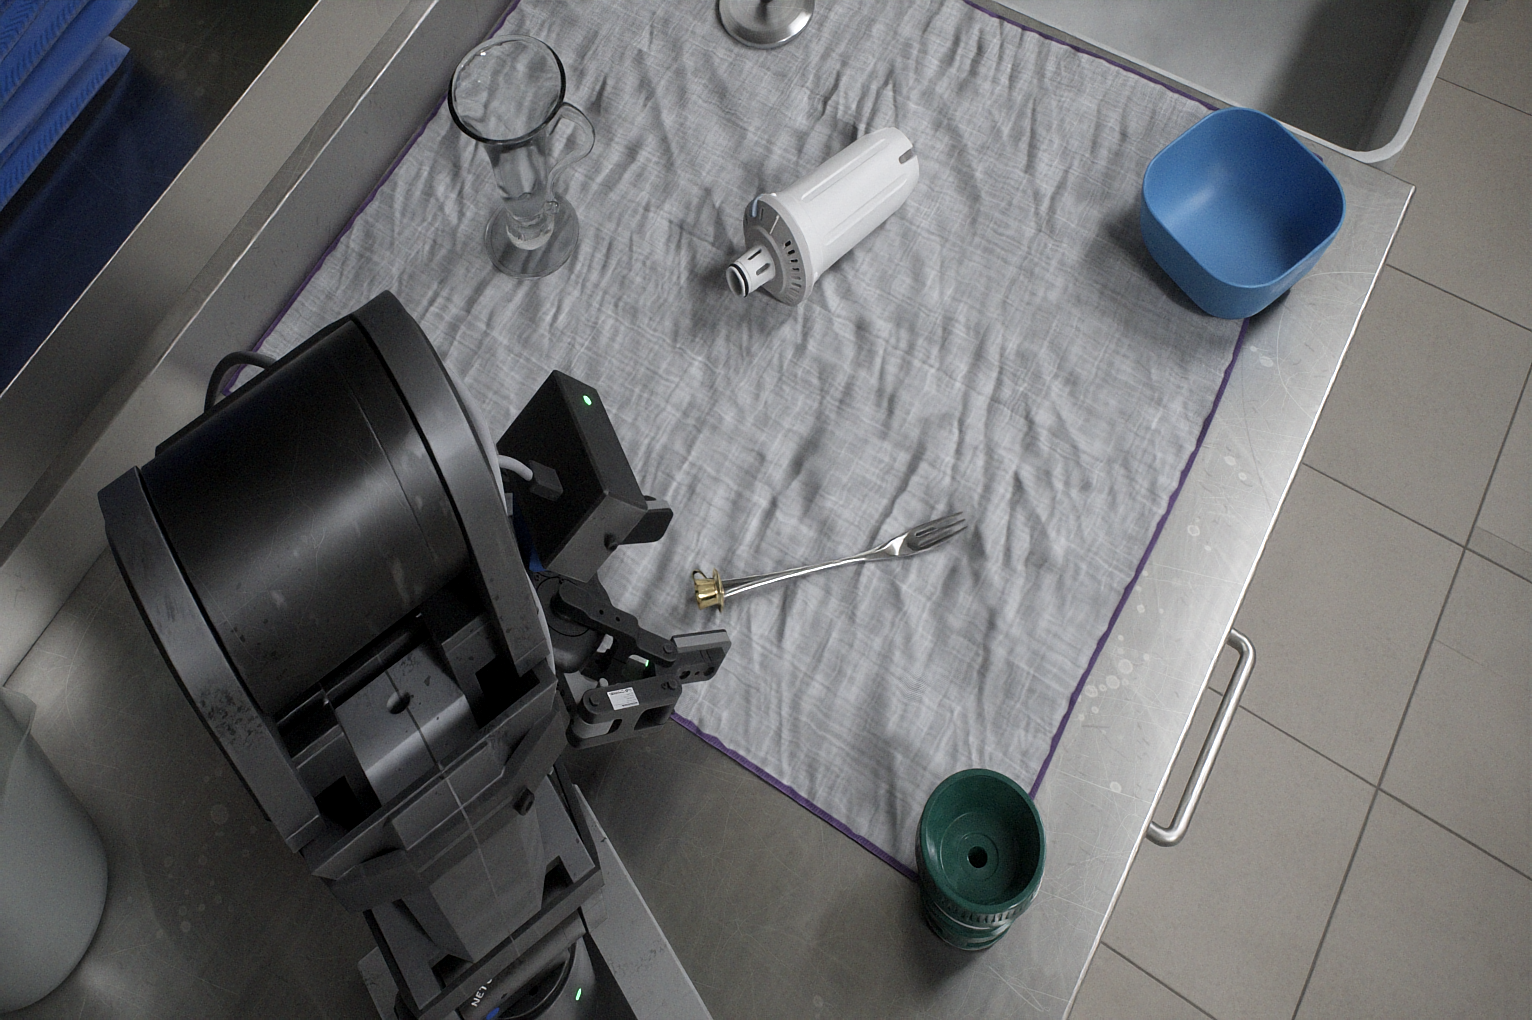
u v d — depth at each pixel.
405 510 0.329
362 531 0.326
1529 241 1.906
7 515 0.405
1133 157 0.904
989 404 0.838
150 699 0.824
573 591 0.706
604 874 0.730
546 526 0.647
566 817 0.554
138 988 0.752
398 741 0.382
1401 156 1.988
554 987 0.621
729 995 0.715
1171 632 0.769
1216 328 0.844
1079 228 0.885
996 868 0.675
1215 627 0.767
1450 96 2.021
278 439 0.325
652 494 0.840
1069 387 0.839
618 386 0.876
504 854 0.429
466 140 0.977
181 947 0.759
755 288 0.859
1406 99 0.986
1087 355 0.847
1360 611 1.717
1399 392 1.834
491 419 0.877
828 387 0.858
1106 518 0.800
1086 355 0.847
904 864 0.732
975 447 0.829
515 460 0.624
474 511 0.336
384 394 0.328
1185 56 1.365
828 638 0.789
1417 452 1.796
